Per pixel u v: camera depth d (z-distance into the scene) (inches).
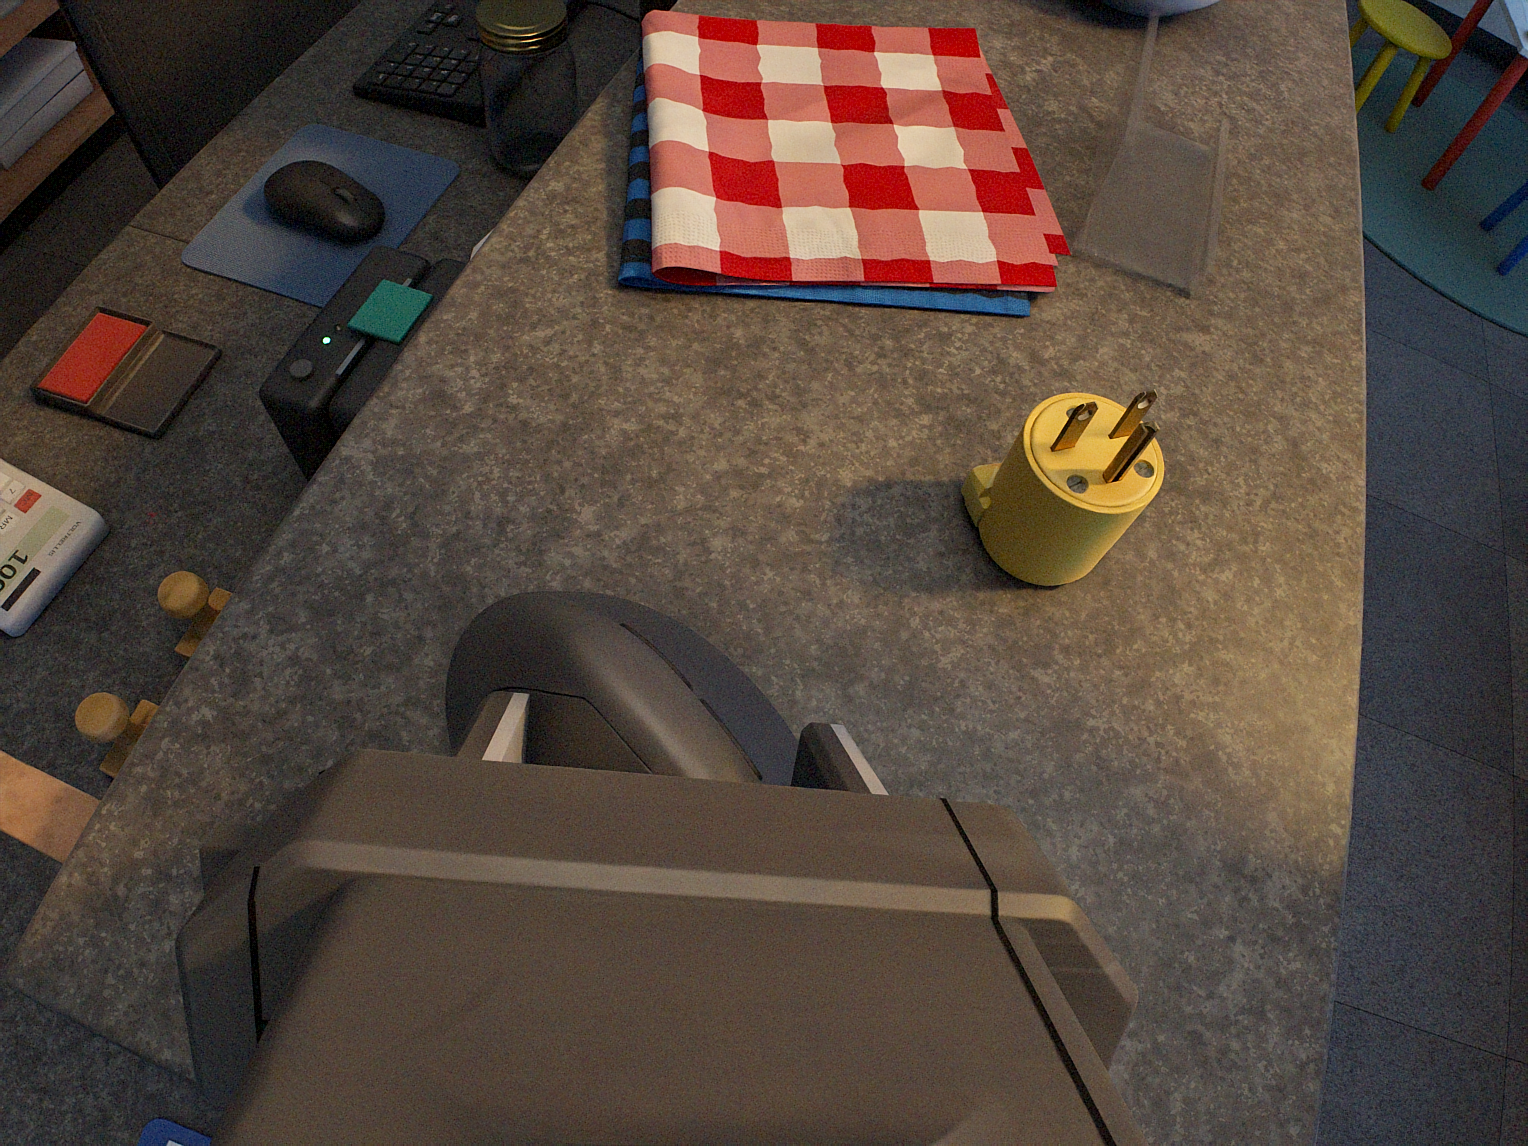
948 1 15.80
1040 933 4.29
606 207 12.46
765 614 10.06
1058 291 12.75
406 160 30.49
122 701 19.28
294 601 9.50
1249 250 13.73
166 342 26.21
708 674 9.00
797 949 3.79
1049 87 14.95
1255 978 8.95
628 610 9.29
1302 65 16.59
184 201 28.91
